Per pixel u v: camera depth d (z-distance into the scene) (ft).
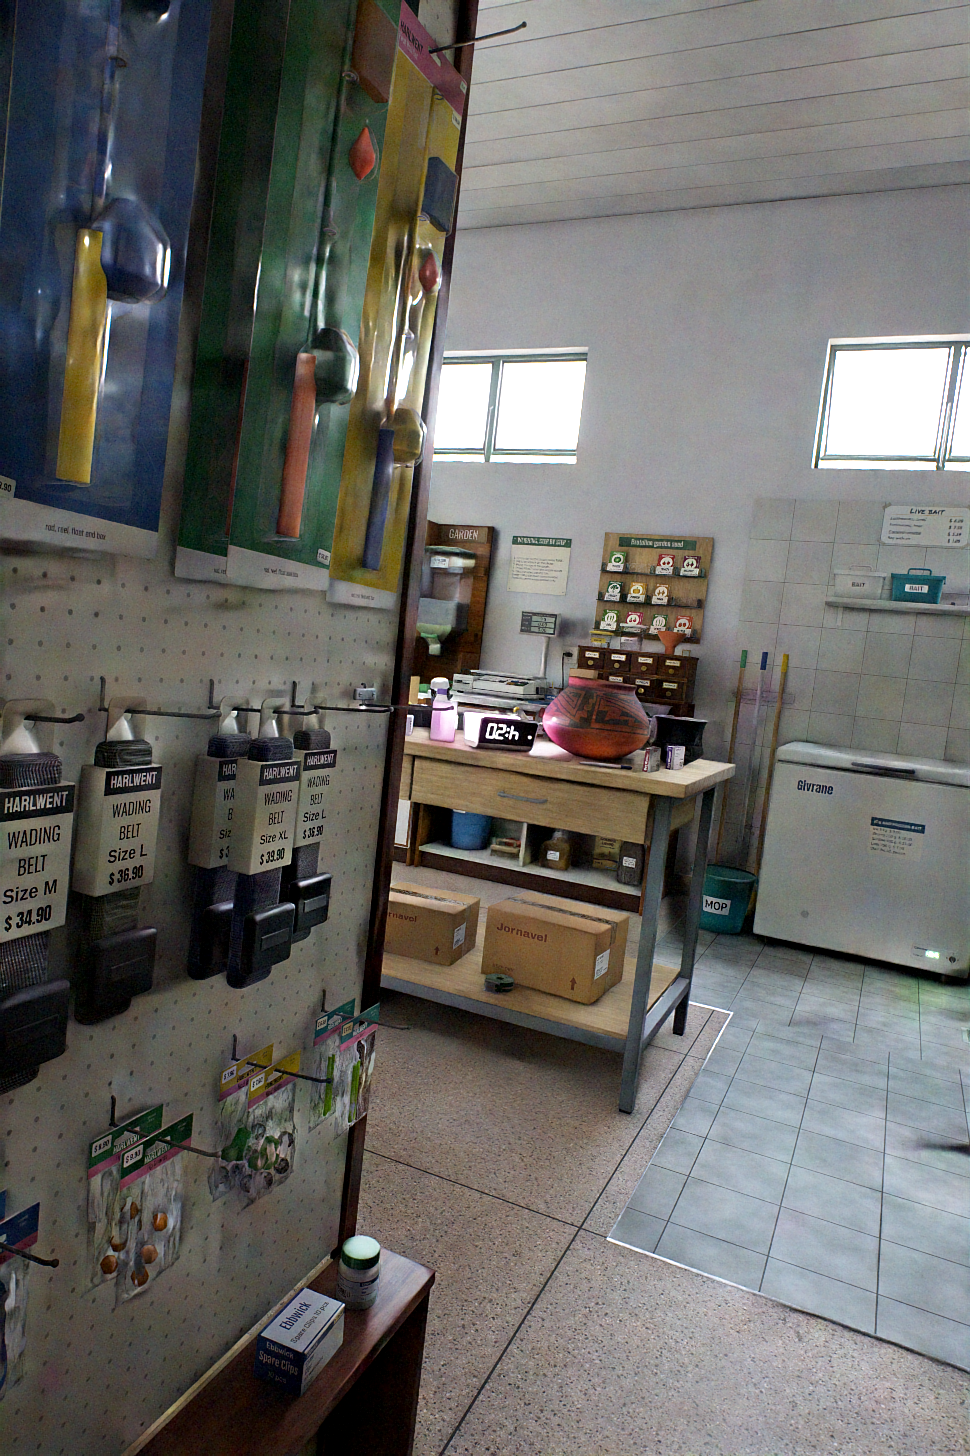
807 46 11.118
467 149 14.228
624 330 15.846
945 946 12.238
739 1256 6.047
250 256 2.675
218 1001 3.114
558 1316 5.335
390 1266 4.012
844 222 14.384
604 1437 4.535
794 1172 7.160
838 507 14.541
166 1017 2.891
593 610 16.266
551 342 16.382
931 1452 4.657
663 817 7.596
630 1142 7.371
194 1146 3.103
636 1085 7.854
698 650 15.555
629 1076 7.801
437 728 8.597
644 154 13.838
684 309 15.424
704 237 15.247
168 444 2.580
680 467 15.555
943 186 13.817
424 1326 4.030
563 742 8.406
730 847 15.426
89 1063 2.625
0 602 2.175
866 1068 9.283
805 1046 9.679
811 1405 4.878
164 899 2.812
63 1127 2.570
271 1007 3.399
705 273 15.264
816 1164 7.315
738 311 15.076
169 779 2.762
